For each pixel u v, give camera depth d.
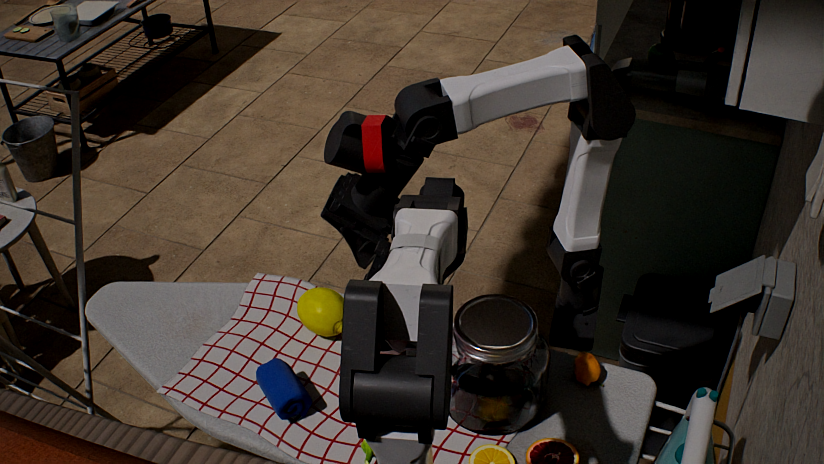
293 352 1.237
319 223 2.944
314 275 2.718
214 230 2.937
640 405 1.122
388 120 1.023
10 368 2.366
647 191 1.950
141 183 3.214
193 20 4.589
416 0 4.640
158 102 3.779
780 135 1.705
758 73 0.934
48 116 3.423
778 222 1.450
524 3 4.546
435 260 0.732
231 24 4.497
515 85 0.981
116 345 1.269
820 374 0.727
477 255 2.759
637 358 1.843
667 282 1.986
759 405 1.113
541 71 0.983
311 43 4.218
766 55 0.916
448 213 0.825
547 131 3.393
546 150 3.274
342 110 3.611
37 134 3.327
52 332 2.530
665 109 1.808
